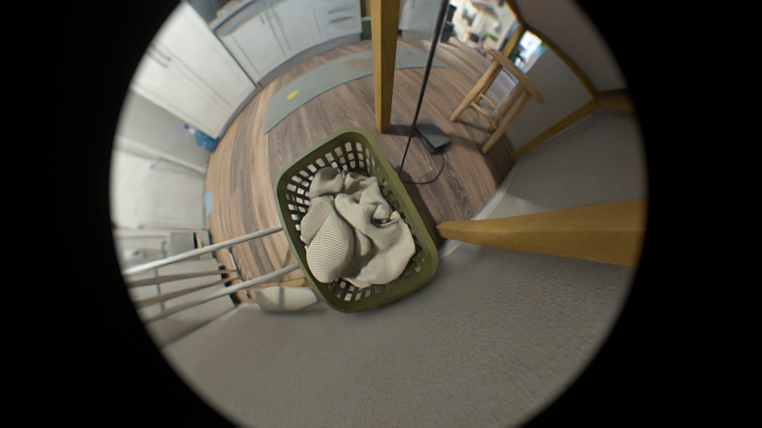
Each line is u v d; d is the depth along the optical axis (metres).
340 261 0.240
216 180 0.501
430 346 0.072
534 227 0.065
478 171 0.483
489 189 0.468
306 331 0.160
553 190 0.092
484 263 0.185
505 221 0.142
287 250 0.426
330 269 0.231
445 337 0.077
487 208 0.403
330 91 0.575
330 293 0.250
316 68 0.656
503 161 0.497
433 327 0.112
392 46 0.155
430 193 0.467
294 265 0.338
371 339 0.129
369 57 0.660
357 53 0.689
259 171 0.493
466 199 0.461
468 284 0.166
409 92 0.564
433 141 0.450
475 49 1.040
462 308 0.117
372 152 0.301
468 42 1.081
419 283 0.229
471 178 0.477
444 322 0.110
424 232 0.250
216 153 0.576
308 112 0.548
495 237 0.150
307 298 0.285
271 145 0.519
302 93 0.583
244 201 0.463
